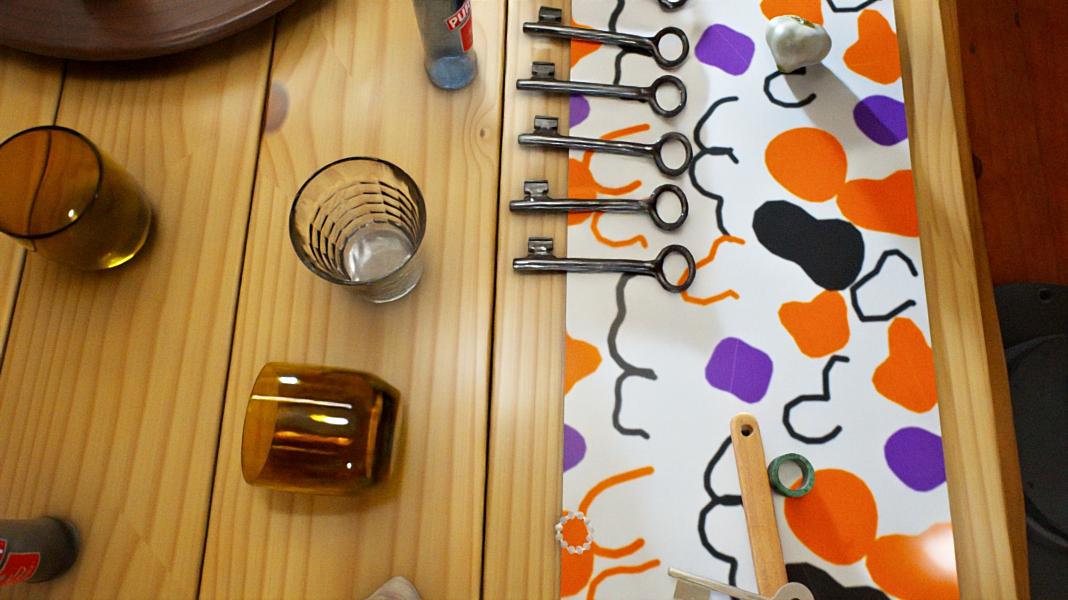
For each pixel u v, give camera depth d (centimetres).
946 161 57.9
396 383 53.0
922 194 57.1
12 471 51.2
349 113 58.4
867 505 50.8
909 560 49.9
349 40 60.1
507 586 49.6
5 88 58.7
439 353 53.6
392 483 51.2
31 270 54.9
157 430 52.0
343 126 58.1
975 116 143.9
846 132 58.1
